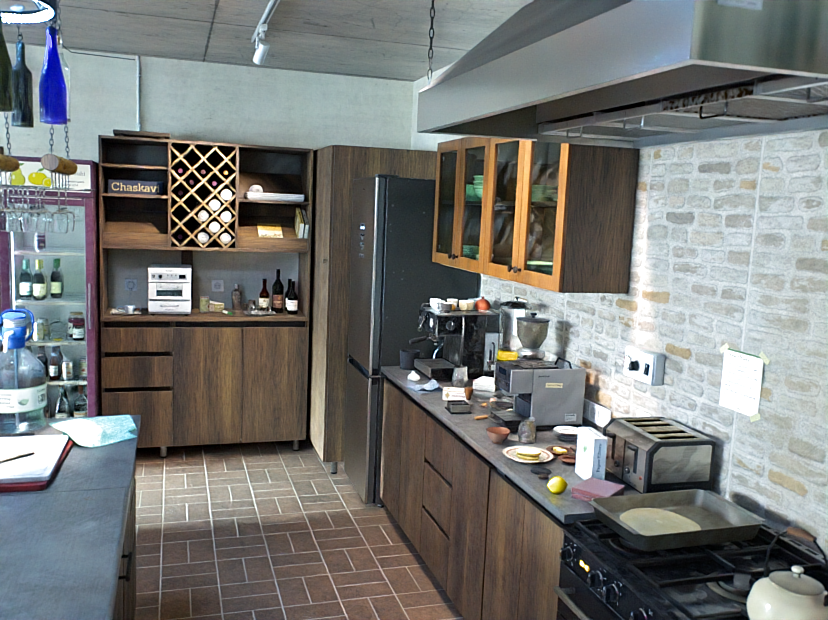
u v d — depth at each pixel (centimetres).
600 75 159.7
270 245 545.4
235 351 545.6
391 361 460.2
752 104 202.6
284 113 576.9
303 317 556.3
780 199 237.7
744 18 134.2
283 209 578.8
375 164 504.1
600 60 159.8
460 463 335.1
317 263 542.9
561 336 371.5
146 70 545.3
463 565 331.6
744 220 252.5
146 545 410.0
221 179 536.2
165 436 539.9
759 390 245.6
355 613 350.6
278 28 437.4
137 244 519.6
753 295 248.5
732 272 257.9
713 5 132.1
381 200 444.4
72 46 518.8
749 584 204.2
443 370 418.0
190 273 533.7
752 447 249.4
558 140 296.1
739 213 255.5
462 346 419.2
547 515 258.8
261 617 343.9
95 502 230.7
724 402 261.1
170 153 514.9
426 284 459.7
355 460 491.7
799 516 231.3
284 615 346.3
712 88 266.5
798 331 231.0
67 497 233.6
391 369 447.0
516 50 198.9
